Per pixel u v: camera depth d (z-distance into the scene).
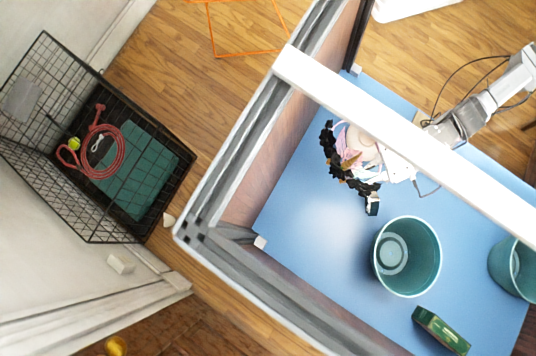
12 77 1.381
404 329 0.918
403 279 0.909
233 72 1.923
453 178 0.384
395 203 1.011
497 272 0.873
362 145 0.988
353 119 0.402
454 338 0.794
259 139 0.411
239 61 1.941
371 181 0.694
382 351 0.351
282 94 0.426
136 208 1.657
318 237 0.985
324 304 0.718
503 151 1.818
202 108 1.867
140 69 1.927
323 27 0.451
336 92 0.410
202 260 0.375
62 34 1.538
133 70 1.925
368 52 1.963
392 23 2.016
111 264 1.219
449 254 0.972
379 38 1.988
